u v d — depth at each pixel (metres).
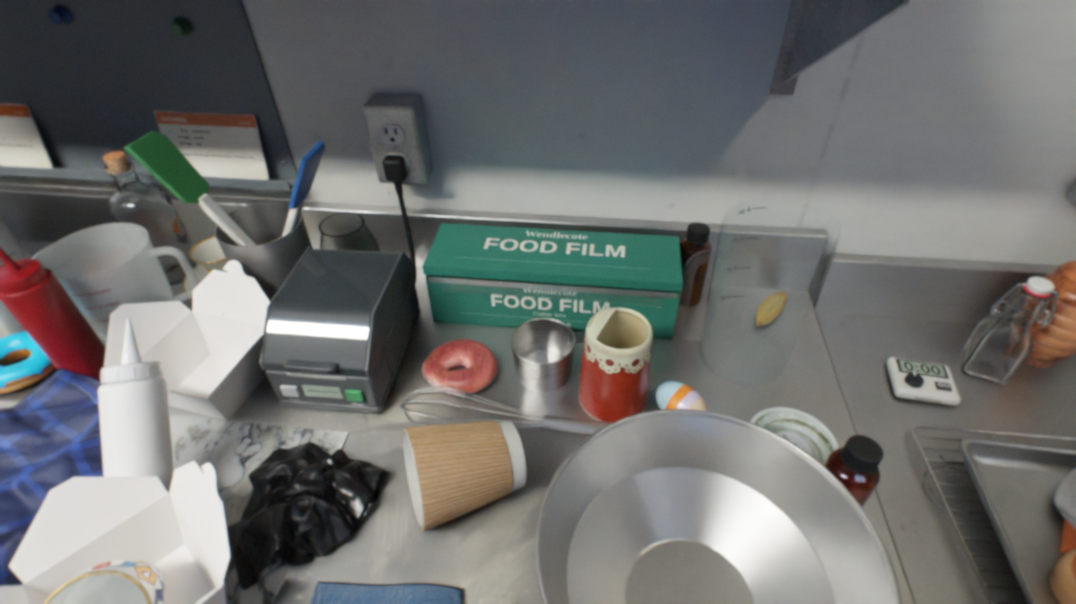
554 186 0.853
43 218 0.992
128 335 0.606
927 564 0.618
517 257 0.793
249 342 0.780
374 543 0.604
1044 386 0.793
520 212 0.890
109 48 0.801
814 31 0.613
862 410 0.769
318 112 0.825
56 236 1.016
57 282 0.699
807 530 0.549
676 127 0.772
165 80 0.820
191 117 0.849
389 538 0.608
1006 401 0.776
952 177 0.770
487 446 0.593
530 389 0.754
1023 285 0.727
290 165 0.884
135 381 0.587
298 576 0.581
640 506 0.598
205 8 0.748
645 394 0.703
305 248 0.805
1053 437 0.715
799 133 0.757
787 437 0.681
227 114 0.839
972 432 0.724
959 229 0.816
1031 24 0.648
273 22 0.752
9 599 0.496
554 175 0.841
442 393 0.752
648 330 0.664
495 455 0.593
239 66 0.792
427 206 0.905
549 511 0.525
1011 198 0.778
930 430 0.743
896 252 0.852
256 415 0.732
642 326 0.686
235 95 0.821
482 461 0.585
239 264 0.755
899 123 0.733
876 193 0.797
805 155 0.775
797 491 0.557
